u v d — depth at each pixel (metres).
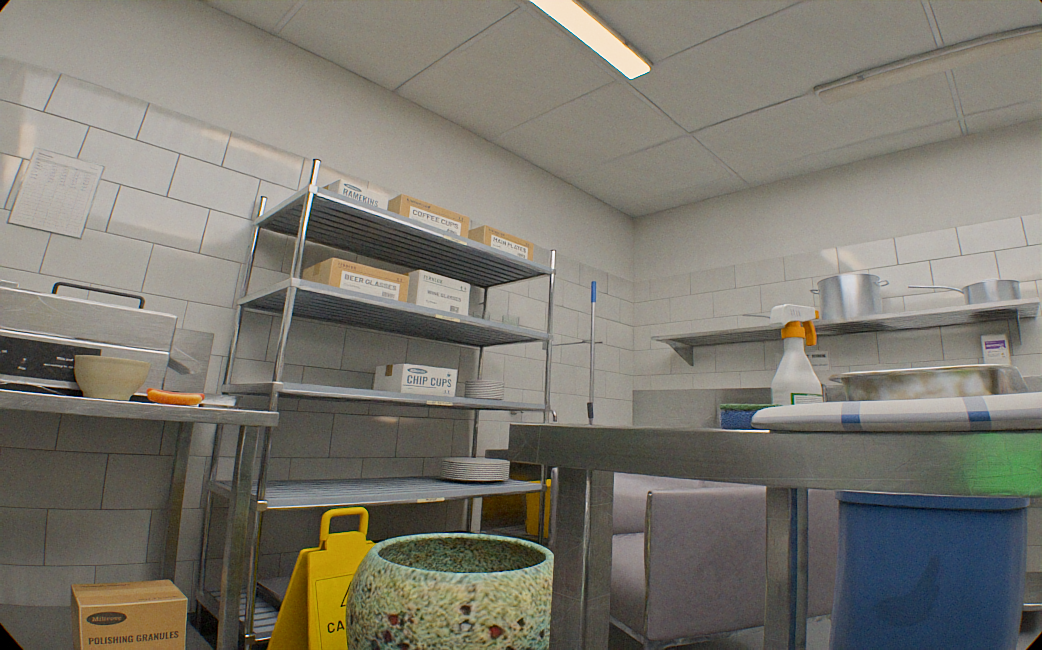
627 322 3.739
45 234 1.494
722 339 3.137
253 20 2.036
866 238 2.855
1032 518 2.042
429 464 2.399
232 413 1.207
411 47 2.222
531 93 2.532
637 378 3.669
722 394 3.213
